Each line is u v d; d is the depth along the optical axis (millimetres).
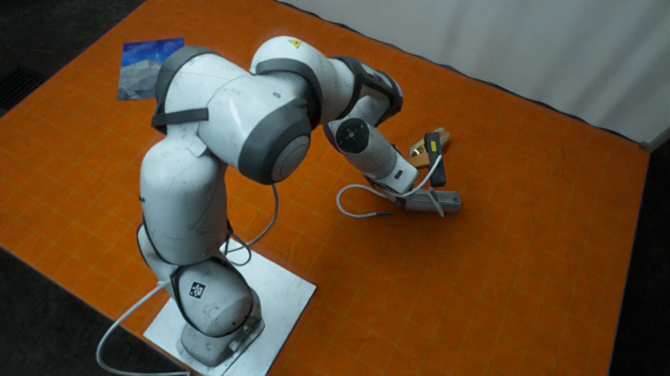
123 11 2731
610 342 989
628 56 1110
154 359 1683
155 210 485
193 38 1469
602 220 1152
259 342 958
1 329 1724
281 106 463
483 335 989
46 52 2526
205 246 557
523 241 1114
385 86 745
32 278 1834
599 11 1056
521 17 1170
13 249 1064
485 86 1392
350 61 643
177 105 478
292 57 510
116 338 1719
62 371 1652
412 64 1434
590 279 1066
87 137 1244
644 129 1248
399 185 844
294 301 1008
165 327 969
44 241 1077
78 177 1175
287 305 1002
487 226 1133
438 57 1417
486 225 1134
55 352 1686
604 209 1169
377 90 718
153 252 596
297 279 1035
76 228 1097
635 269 1932
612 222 1149
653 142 1245
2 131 1247
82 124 1268
